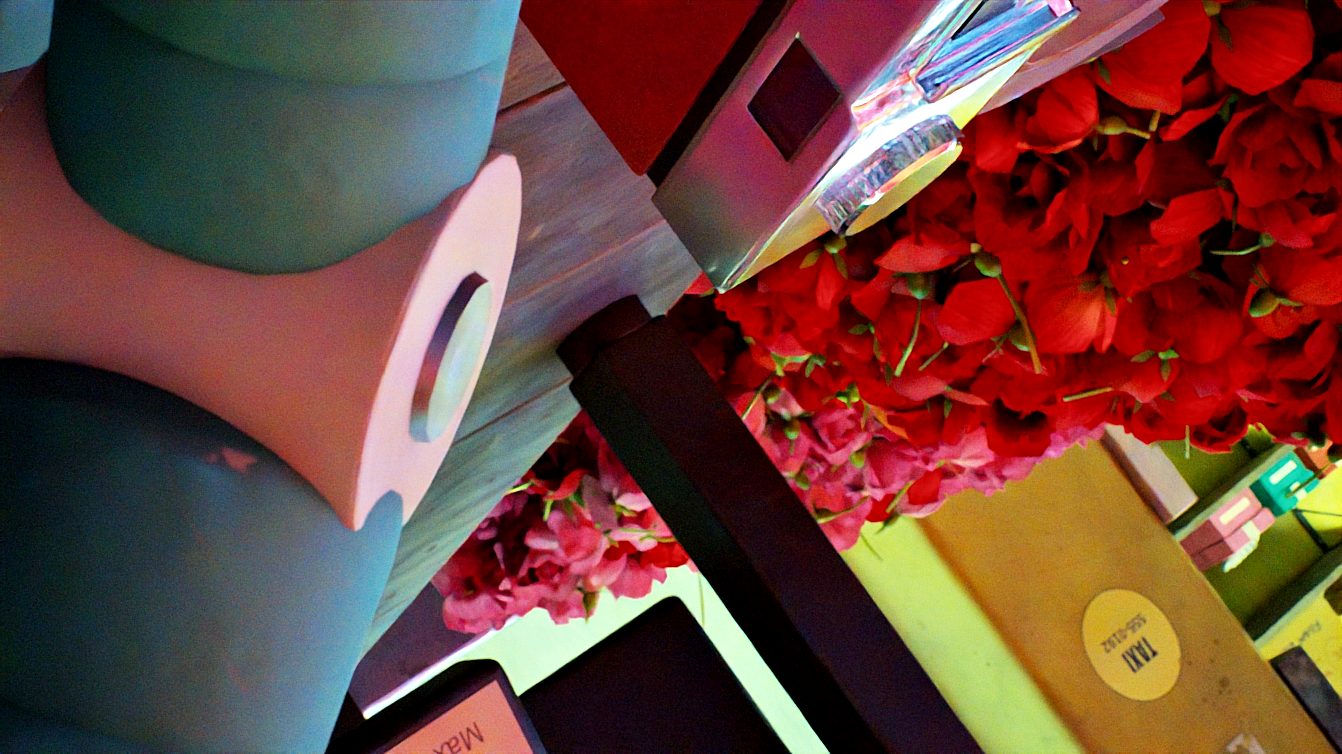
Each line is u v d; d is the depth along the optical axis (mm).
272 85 52
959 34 173
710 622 1971
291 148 52
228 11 50
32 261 56
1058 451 1103
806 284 616
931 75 179
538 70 330
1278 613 4772
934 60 178
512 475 687
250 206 53
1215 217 564
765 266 208
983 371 756
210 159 52
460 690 459
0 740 54
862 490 1000
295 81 52
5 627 54
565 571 935
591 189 417
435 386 59
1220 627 1762
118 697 54
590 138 383
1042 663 1667
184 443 55
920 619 1730
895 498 984
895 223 597
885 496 1031
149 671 55
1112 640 1706
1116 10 351
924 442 786
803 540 530
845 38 173
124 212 54
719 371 860
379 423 56
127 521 54
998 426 793
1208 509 4735
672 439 527
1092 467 1781
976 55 182
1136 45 493
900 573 1723
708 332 872
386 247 55
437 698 456
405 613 1051
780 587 521
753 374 860
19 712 54
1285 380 669
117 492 54
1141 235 587
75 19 53
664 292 571
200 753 56
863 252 615
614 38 201
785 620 521
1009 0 174
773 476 535
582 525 888
